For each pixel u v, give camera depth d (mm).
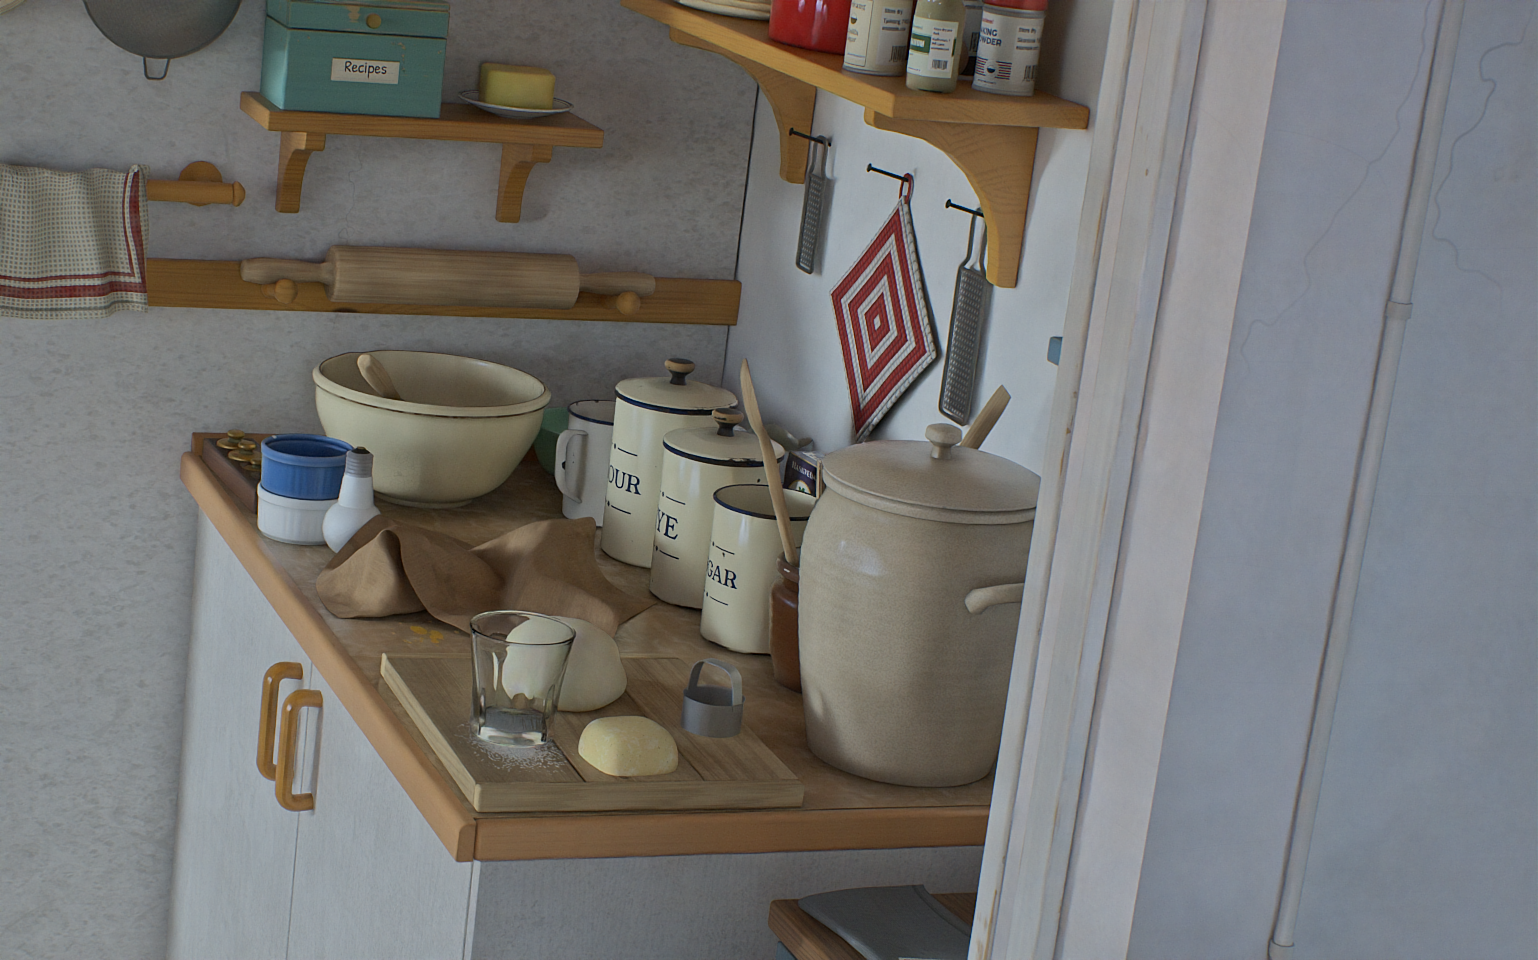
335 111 3074
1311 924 1305
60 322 3169
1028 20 2644
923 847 2447
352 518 2902
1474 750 1305
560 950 2364
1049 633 1346
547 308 3274
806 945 2315
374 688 2579
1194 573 1232
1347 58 1184
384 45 3071
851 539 2442
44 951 3371
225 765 3126
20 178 3046
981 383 2834
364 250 3190
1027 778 1364
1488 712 1302
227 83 3152
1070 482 1329
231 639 3105
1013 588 2405
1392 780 1296
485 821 2313
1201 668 1247
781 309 3281
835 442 3144
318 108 3068
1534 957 1351
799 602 2520
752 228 3359
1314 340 1218
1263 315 1207
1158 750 1257
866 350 3038
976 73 2675
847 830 2415
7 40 3066
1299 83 1181
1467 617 1283
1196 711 1253
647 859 2366
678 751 2456
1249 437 1222
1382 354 1223
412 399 3266
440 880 2412
